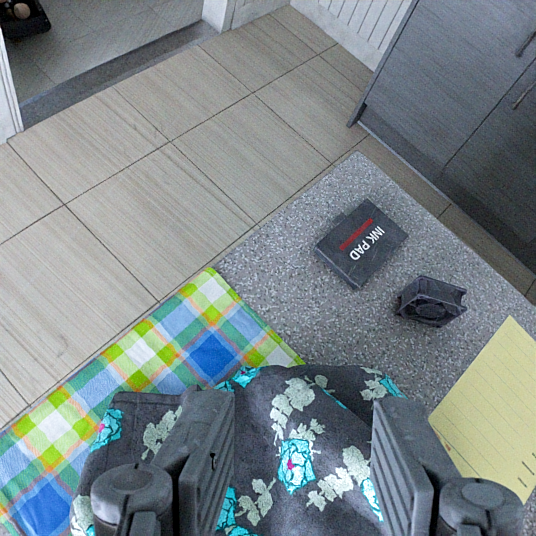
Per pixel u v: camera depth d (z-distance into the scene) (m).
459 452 0.513
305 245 0.587
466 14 1.481
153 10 2.131
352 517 0.399
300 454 0.418
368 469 0.397
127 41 1.998
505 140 1.644
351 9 2.197
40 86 1.780
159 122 1.839
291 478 0.414
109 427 0.424
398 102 1.846
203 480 0.096
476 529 0.078
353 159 0.674
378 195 0.654
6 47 1.828
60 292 1.446
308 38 2.305
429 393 0.537
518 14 1.377
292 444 0.426
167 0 2.185
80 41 1.934
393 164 2.053
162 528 0.086
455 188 1.977
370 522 0.400
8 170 1.587
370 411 0.460
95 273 1.501
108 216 1.603
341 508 0.401
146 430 0.437
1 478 0.396
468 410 0.538
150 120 1.833
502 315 0.613
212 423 0.116
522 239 1.900
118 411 0.435
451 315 0.559
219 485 0.114
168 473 0.097
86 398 0.444
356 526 0.394
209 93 1.974
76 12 2.009
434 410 0.528
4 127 1.590
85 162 1.677
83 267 1.500
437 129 1.801
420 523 0.091
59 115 1.740
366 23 2.189
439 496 0.095
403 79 1.774
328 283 0.570
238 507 0.415
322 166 1.946
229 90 2.011
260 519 0.418
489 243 1.982
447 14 1.522
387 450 0.113
